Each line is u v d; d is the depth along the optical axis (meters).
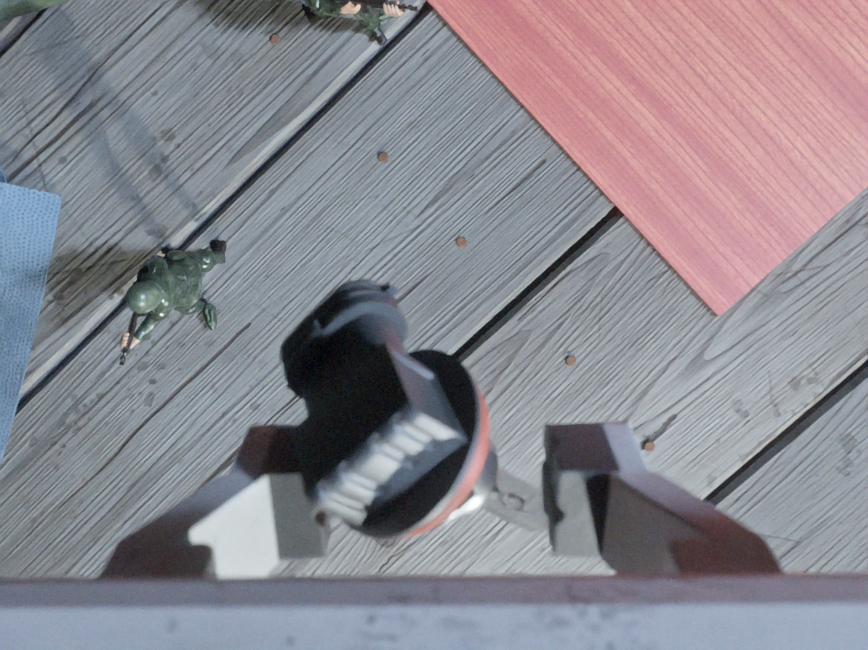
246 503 0.115
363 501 0.111
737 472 0.388
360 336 0.120
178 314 0.398
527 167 0.380
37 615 0.081
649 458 0.384
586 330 0.382
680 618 0.079
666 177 0.372
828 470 0.377
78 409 0.403
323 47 0.384
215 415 0.399
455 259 0.385
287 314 0.393
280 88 0.386
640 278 0.379
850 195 0.366
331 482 0.107
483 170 0.381
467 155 0.382
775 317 0.375
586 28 0.371
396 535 0.110
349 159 0.386
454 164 0.382
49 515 0.410
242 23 0.386
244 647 0.077
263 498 0.118
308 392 0.122
